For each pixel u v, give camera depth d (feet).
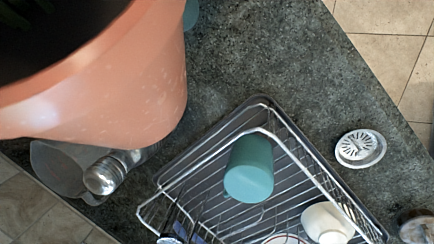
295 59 1.154
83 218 1.654
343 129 1.275
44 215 1.490
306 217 1.458
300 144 1.363
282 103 1.279
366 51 3.612
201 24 1.168
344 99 1.196
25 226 1.386
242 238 1.723
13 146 1.558
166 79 0.217
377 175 1.367
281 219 1.694
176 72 0.238
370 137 1.256
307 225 1.440
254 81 1.253
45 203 1.533
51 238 1.446
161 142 1.238
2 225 1.311
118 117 0.196
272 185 1.072
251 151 1.141
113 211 1.815
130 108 0.195
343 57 1.102
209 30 1.175
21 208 1.422
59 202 1.599
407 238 1.418
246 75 1.247
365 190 1.436
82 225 1.622
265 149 1.201
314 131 1.318
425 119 3.909
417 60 3.518
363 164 1.291
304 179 1.478
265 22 1.102
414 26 3.320
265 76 1.228
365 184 1.415
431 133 3.903
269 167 1.092
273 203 1.633
